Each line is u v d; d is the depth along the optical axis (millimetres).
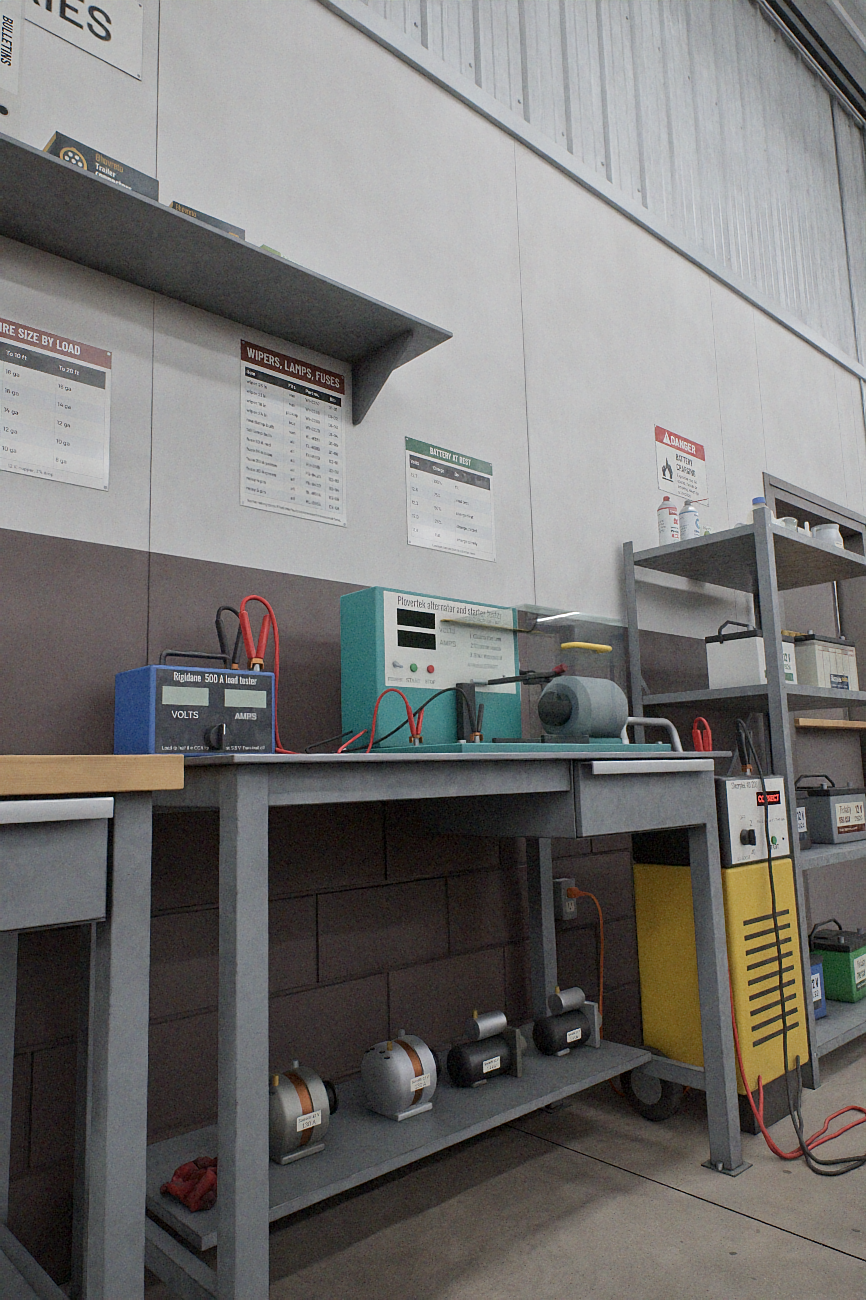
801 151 4506
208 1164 1441
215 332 1963
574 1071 1901
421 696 1848
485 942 2289
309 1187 1397
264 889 1185
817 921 3798
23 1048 1517
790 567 3029
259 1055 1150
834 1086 2336
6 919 956
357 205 2312
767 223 4105
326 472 2127
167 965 1704
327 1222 1697
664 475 3193
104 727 1681
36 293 1697
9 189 1537
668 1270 1503
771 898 2208
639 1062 1986
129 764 1044
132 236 1679
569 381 2865
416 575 2290
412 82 2523
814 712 4490
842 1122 2101
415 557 2295
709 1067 1910
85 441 1725
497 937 2321
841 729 4214
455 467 2440
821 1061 2535
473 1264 1538
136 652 1744
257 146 2110
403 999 2083
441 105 2598
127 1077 1031
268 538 1990
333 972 1960
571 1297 1434
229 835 1182
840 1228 1623
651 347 3247
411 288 2412
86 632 1680
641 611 2983
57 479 1678
